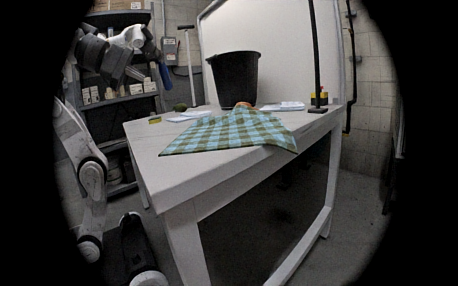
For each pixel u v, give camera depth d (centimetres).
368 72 115.6
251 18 100.9
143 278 54.7
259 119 44.5
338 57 63.2
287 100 94.5
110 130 171.5
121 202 146.3
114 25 149.5
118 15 133.2
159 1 185.5
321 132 50.9
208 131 43.8
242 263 81.1
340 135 69.5
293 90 89.7
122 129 180.9
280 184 146.2
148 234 106.2
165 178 21.3
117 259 65.3
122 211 132.2
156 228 112.1
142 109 194.4
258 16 96.1
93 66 34.3
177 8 203.4
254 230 103.0
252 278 71.9
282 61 91.0
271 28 91.1
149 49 86.3
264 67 102.6
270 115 49.4
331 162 74.4
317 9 66.5
